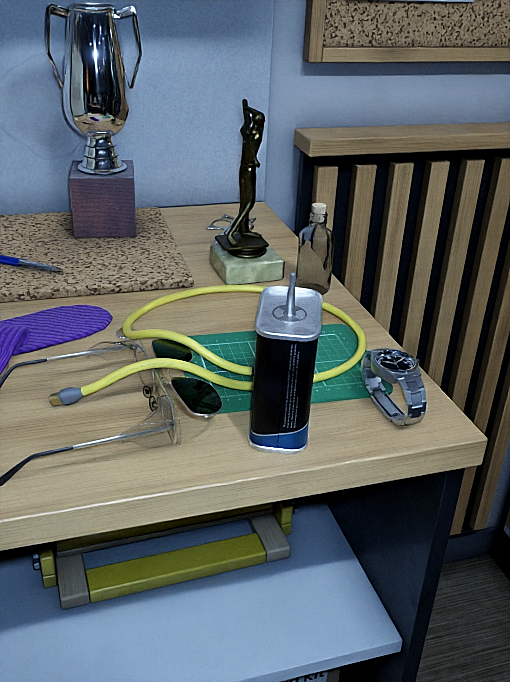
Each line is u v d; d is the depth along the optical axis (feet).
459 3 3.381
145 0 2.998
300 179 3.534
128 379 2.109
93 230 2.941
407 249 3.892
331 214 3.580
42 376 2.105
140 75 3.135
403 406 2.042
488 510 5.077
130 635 2.419
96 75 2.658
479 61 3.518
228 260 2.694
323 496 3.052
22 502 1.641
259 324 1.705
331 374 2.124
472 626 4.973
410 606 2.362
